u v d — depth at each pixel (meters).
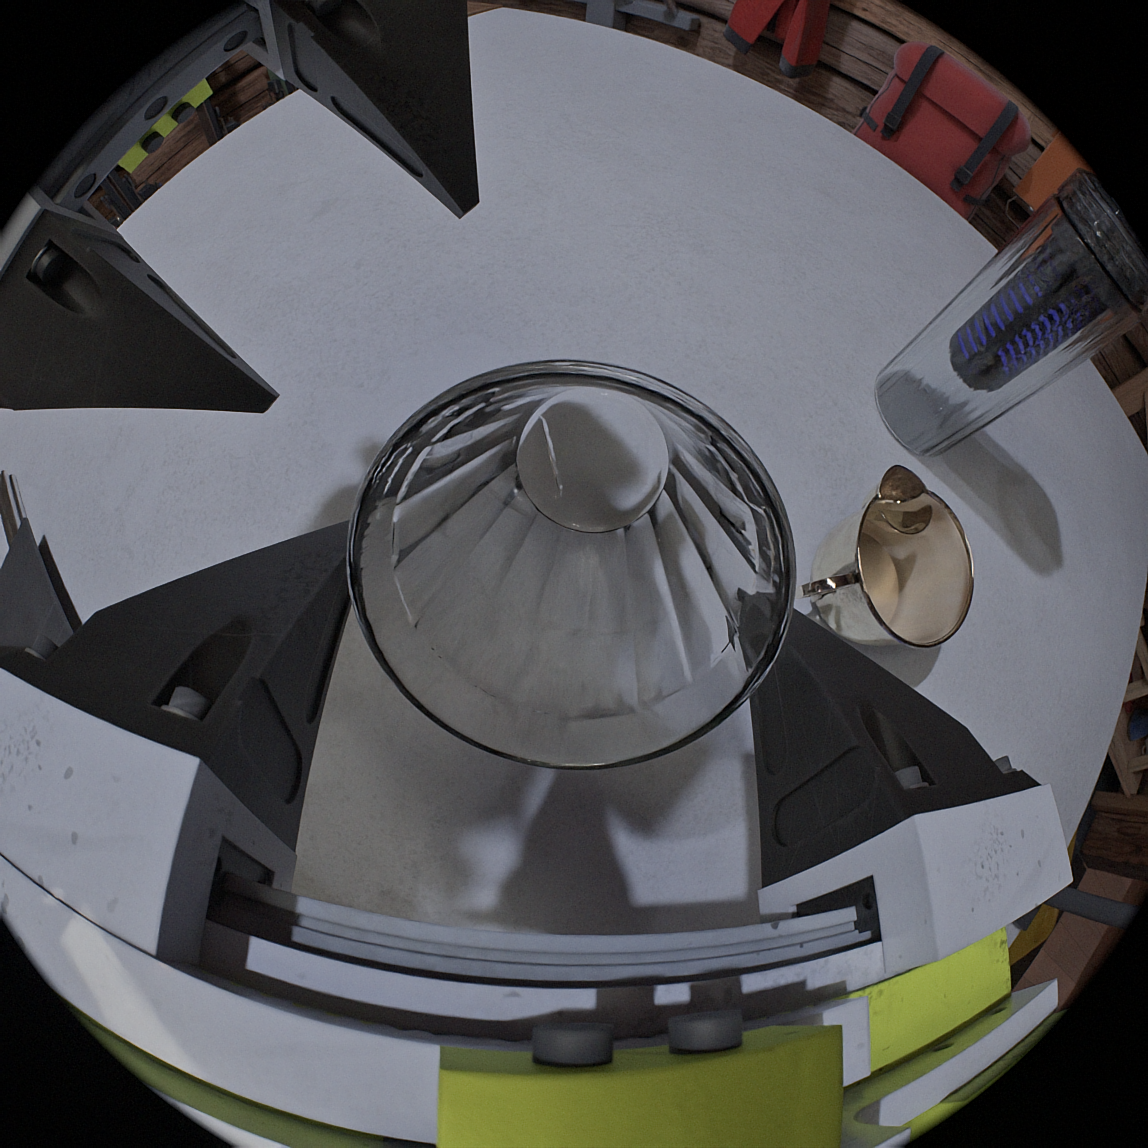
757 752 0.090
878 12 0.375
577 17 0.807
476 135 0.316
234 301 0.278
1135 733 0.844
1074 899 0.164
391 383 0.268
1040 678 0.253
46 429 0.257
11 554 0.211
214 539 0.248
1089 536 0.278
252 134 0.325
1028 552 0.269
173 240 0.293
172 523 0.248
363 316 0.276
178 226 0.297
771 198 0.314
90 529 0.245
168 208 0.303
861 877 0.054
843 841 0.060
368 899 0.218
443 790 0.232
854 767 0.063
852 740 0.065
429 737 0.236
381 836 0.225
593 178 0.307
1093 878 0.977
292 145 0.317
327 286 0.281
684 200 0.306
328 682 0.081
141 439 0.257
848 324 0.292
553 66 0.350
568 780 0.235
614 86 0.342
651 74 0.353
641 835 0.231
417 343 0.273
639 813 0.233
